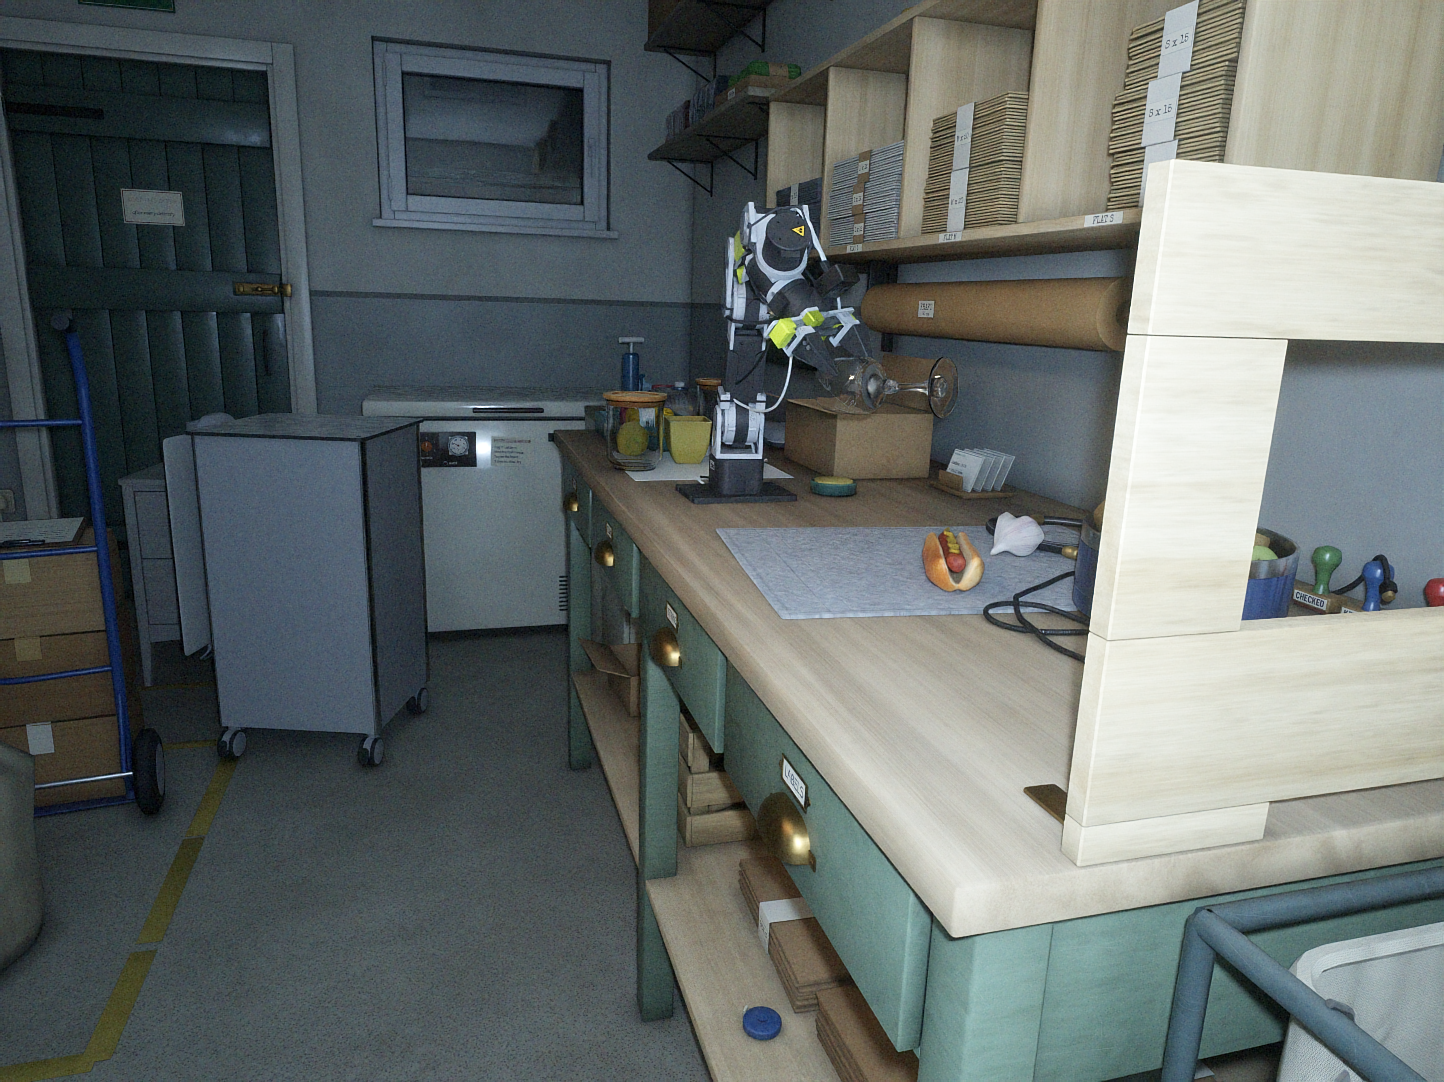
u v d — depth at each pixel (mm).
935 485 1764
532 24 3706
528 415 3371
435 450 3315
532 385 4024
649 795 1563
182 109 3465
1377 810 640
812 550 1262
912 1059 1141
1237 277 496
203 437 2361
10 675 2193
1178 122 1044
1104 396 1577
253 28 3460
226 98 3512
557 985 1749
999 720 762
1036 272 1744
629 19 3797
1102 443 1586
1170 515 520
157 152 3493
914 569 1187
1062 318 1415
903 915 637
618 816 2332
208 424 2506
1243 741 574
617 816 2332
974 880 546
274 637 2475
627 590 1574
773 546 1276
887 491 1718
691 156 3617
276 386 3783
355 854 2138
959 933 545
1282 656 566
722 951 1428
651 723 1534
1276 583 936
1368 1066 463
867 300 2058
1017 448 1821
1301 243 502
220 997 1693
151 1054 1562
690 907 1530
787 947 1356
